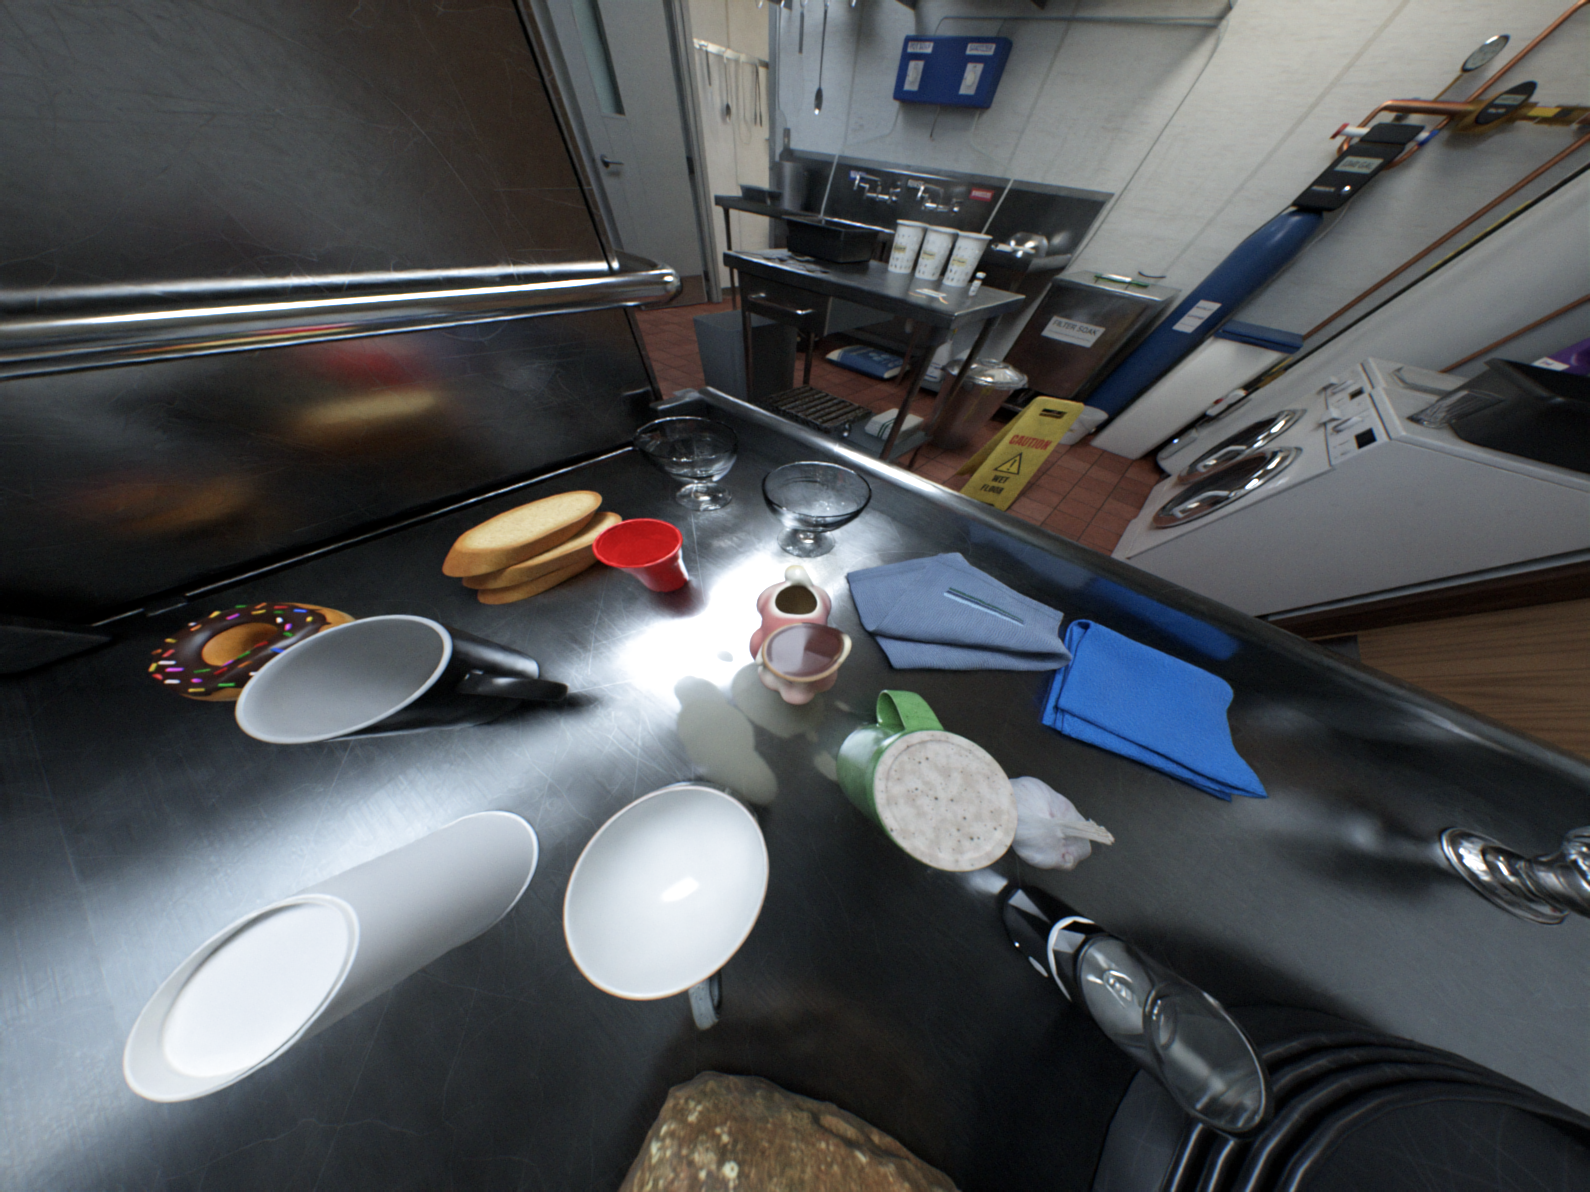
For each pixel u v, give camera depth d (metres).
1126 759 0.265
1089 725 0.268
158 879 0.180
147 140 0.163
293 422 0.255
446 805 0.210
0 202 0.153
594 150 2.308
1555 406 0.711
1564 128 1.140
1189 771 0.252
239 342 0.195
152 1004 0.108
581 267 0.301
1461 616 0.949
